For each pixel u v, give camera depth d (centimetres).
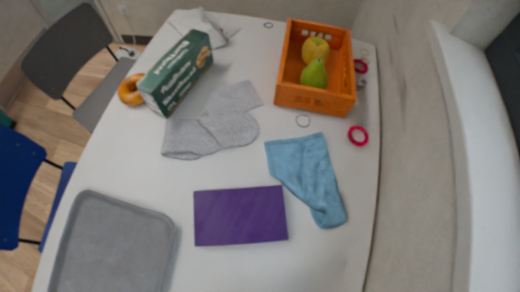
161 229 43.7
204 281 40.0
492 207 18.0
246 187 47.4
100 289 38.2
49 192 120.0
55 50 69.4
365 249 41.7
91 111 88.8
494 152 20.7
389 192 44.3
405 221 35.4
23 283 95.4
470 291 14.8
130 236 43.0
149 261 41.1
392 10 57.1
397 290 30.4
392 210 41.0
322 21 114.5
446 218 25.2
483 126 22.3
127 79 55.2
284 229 41.9
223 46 63.8
